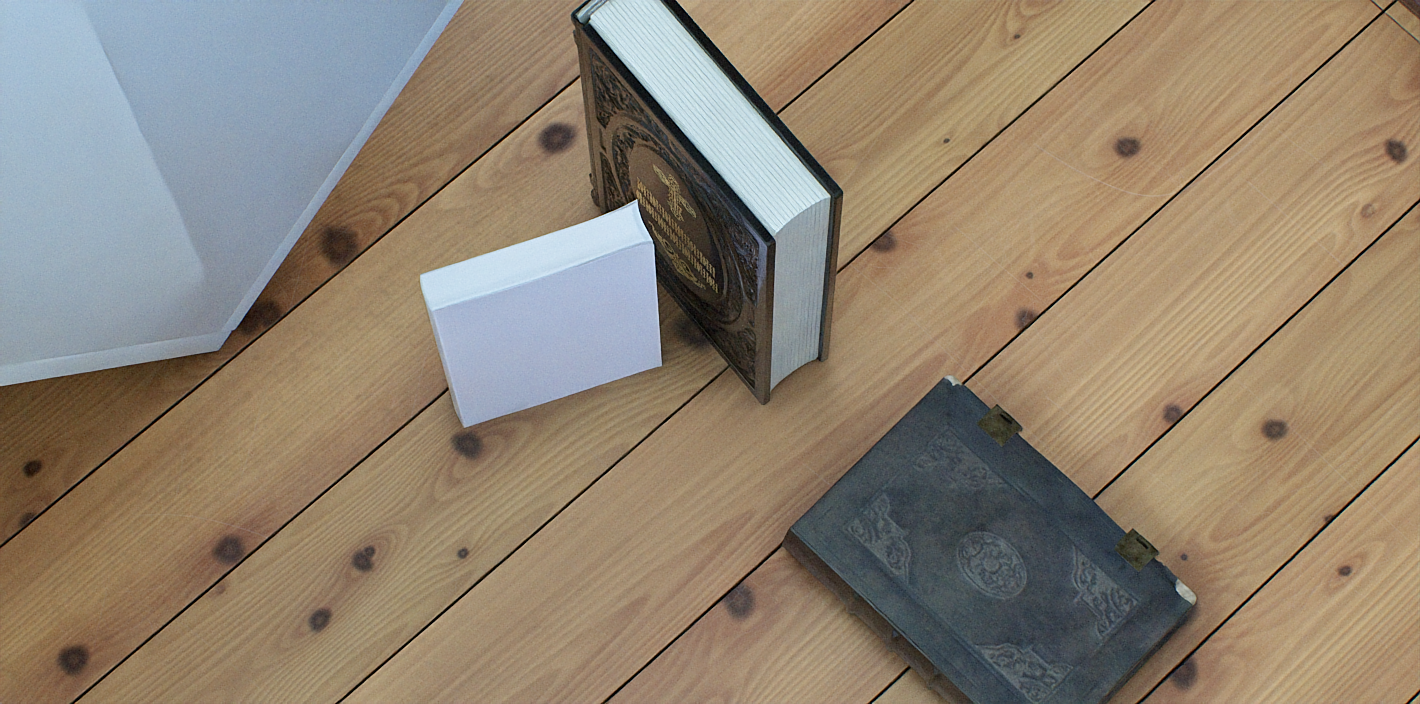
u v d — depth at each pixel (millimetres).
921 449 1606
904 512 1594
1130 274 1694
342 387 1672
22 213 1385
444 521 1640
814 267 1532
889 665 1604
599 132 1591
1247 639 1608
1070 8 1762
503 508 1642
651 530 1636
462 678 1604
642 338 1624
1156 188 1715
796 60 1751
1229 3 1763
